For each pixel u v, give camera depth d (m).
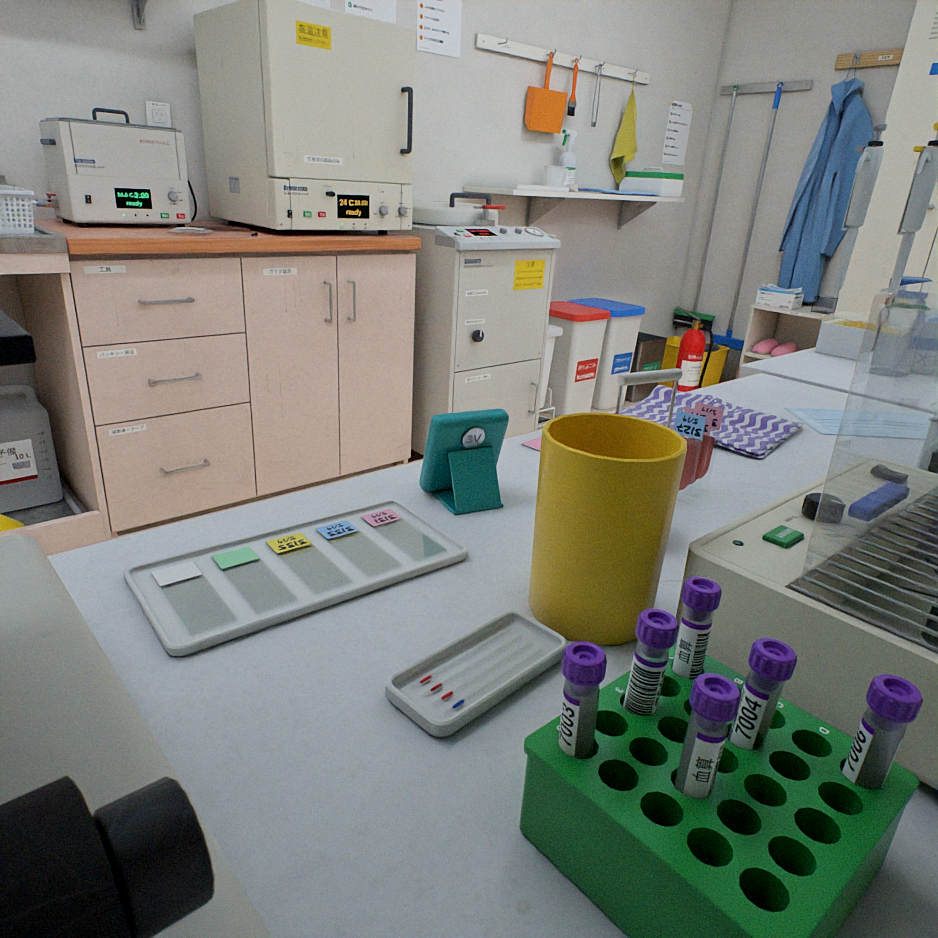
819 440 0.763
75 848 0.133
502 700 0.351
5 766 0.221
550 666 0.374
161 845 0.146
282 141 1.830
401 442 2.420
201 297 1.812
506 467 0.639
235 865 0.261
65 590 0.319
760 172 3.648
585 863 0.252
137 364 1.762
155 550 0.468
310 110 1.852
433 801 0.292
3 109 1.855
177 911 0.148
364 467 2.348
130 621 0.394
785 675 0.254
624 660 0.387
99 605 0.407
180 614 0.398
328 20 1.809
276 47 1.747
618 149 3.364
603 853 0.244
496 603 0.431
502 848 0.273
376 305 2.171
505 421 0.551
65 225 1.832
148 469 1.867
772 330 3.792
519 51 2.848
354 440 2.284
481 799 0.294
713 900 0.209
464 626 0.407
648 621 0.268
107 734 0.235
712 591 0.291
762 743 0.271
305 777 0.300
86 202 1.776
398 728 0.329
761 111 3.644
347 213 2.016
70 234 1.633
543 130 3.031
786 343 3.627
